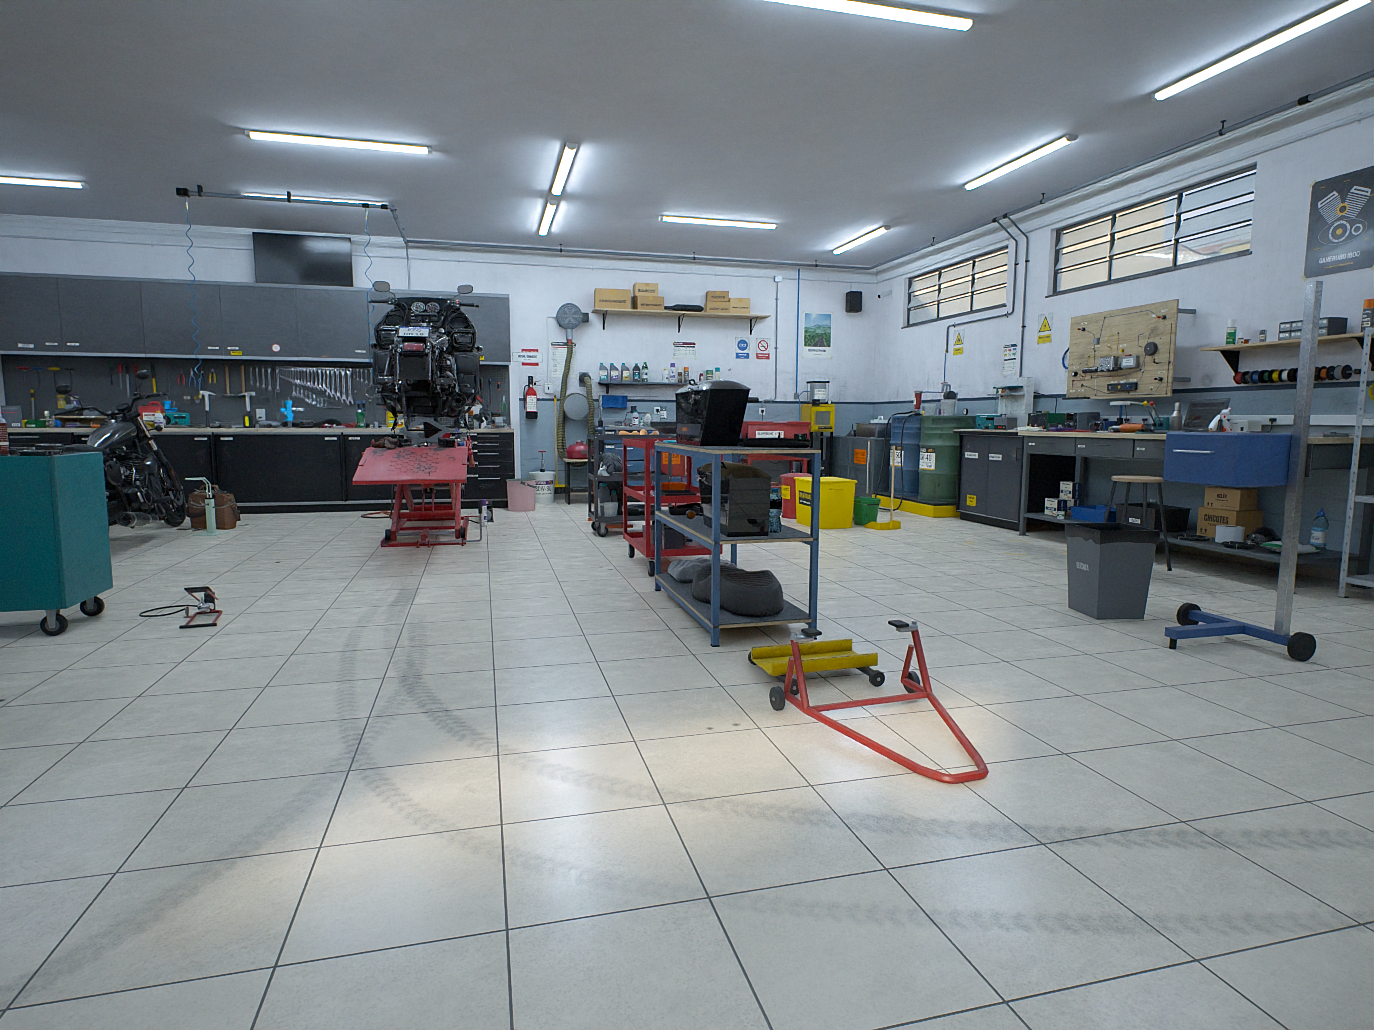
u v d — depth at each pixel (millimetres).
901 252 9382
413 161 6138
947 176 6457
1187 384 5856
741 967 1411
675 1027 1269
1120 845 1819
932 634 3609
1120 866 1734
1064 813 1967
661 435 6565
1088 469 6834
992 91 4788
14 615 3883
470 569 5119
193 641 3445
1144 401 6239
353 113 5177
